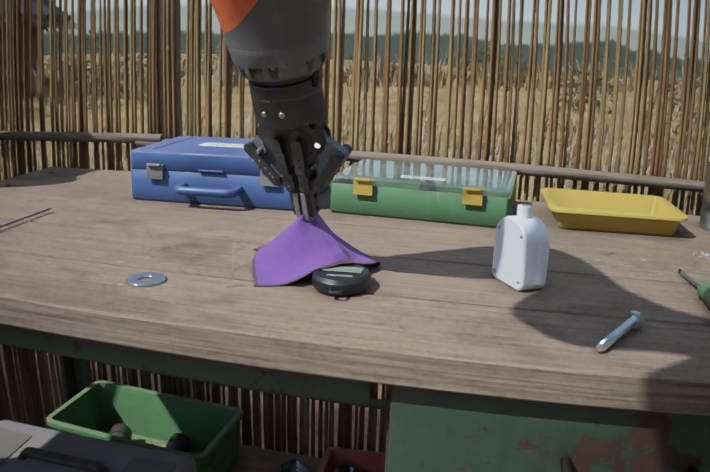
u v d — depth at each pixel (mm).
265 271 780
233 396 1516
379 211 1065
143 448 1104
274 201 1088
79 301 675
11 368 1652
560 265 851
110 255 829
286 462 1333
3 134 1456
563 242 960
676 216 993
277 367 621
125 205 1097
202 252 856
